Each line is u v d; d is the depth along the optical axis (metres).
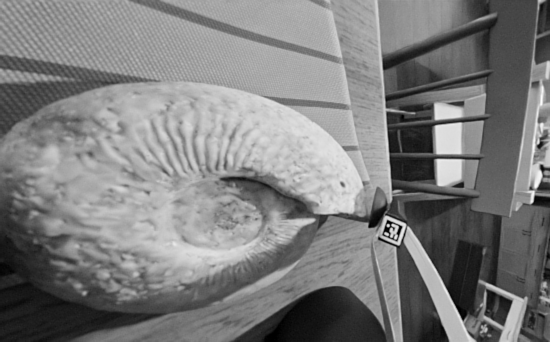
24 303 0.073
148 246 0.072
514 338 1.836
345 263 0.188
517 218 3.277
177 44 0.093
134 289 0.074
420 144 1.383
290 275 0.149
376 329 0.137
